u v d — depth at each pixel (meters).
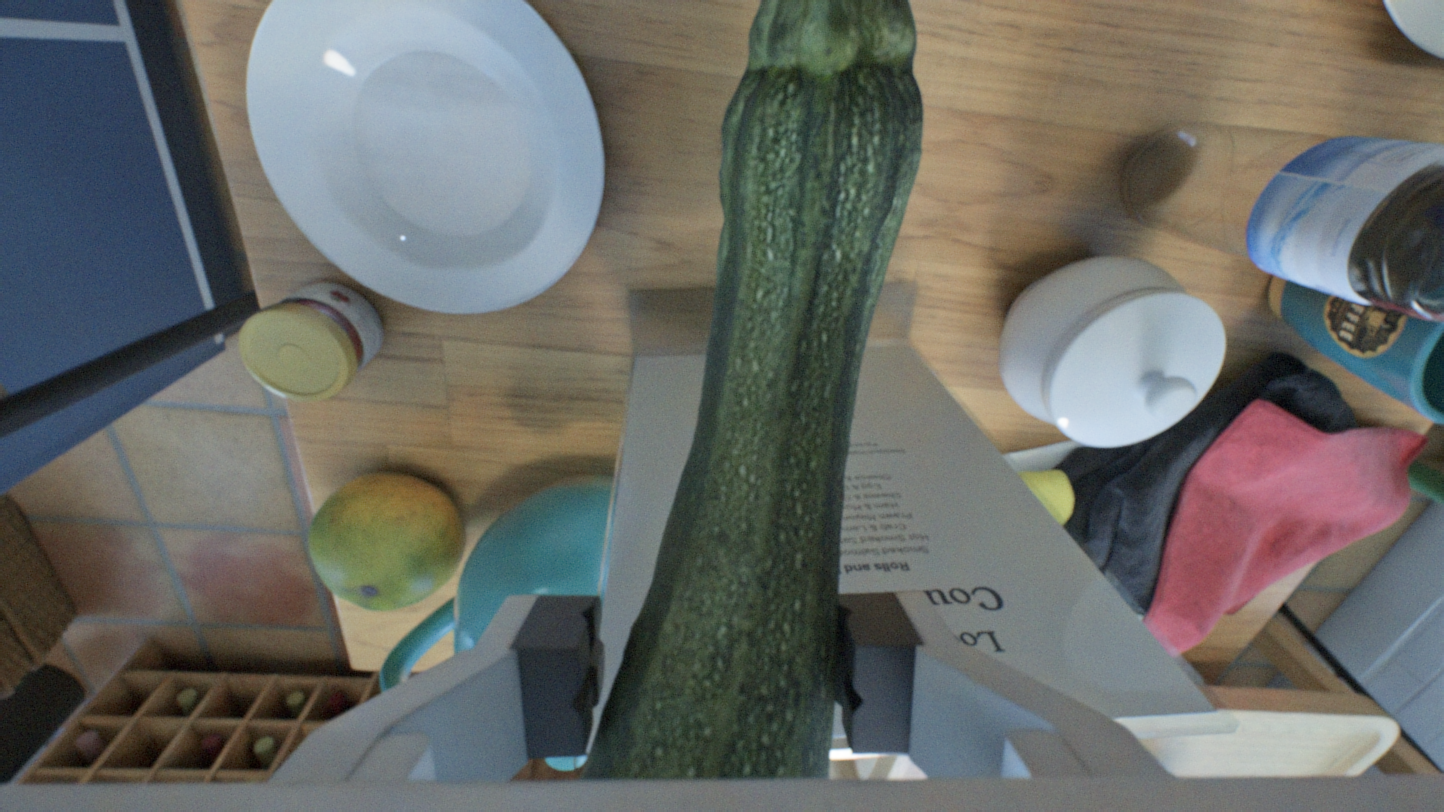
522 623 0.089
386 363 0.324
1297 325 0.313
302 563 1.344
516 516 0.305
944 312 0.327
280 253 0.292
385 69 0.253
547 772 1.226
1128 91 0.277
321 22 0.234
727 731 0.076
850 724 0.086
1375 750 0.477
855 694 0.087
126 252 0.798
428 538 0.322
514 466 0.361
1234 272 0.325
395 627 0.423
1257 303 0.335
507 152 0.272
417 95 0.259
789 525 0.086
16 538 1.225
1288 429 0.325
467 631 0.282
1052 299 0.281
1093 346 0.263
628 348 0.327
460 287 0.289
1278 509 0.371
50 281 0.701
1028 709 0.068
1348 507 0.363
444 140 0.268
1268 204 0.216
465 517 0.378
